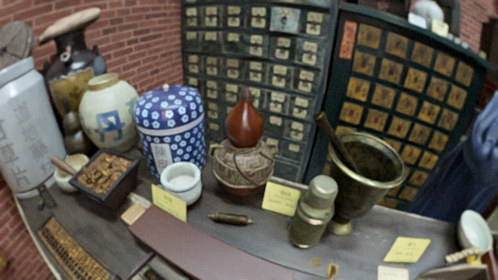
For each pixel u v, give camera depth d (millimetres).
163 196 434
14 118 306
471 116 866
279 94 1292
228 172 454
